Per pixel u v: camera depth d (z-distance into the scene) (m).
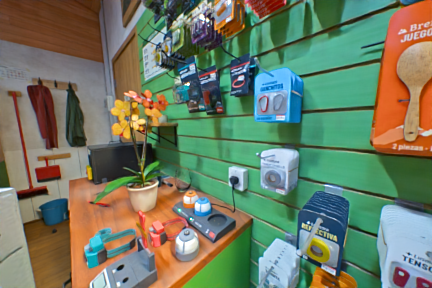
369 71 0.334
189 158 0.880
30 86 1.780
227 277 0.515
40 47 1.874
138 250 0.399
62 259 1.409
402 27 0.210
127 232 0.501
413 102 0.208
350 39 0.350
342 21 0.357
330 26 0.373
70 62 2.072
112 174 0.994
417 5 0.200
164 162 1.124
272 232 0.546
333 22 0.368
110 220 0.583
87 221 0.578
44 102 1.893
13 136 1.787
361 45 0.339
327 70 0.396
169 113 0.993
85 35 2.156
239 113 0.595
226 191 0.692
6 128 1.747
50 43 1.932
